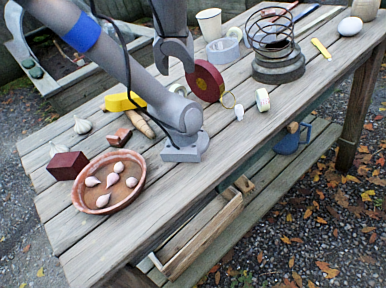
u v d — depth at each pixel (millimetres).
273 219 1267
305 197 1314
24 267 1399
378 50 878
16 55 2785
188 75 681
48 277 1325
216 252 956
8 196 1860
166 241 1028
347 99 1765
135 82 415
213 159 545
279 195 1067
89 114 811
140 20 4407
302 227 1206
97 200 509
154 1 438
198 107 498
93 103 859
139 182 508
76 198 523
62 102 1932
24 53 2753
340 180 1324
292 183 1094
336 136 1221
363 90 1002
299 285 1031
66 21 313
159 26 462
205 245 953
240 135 578
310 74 685
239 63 819
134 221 478
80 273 428
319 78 663
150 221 470
